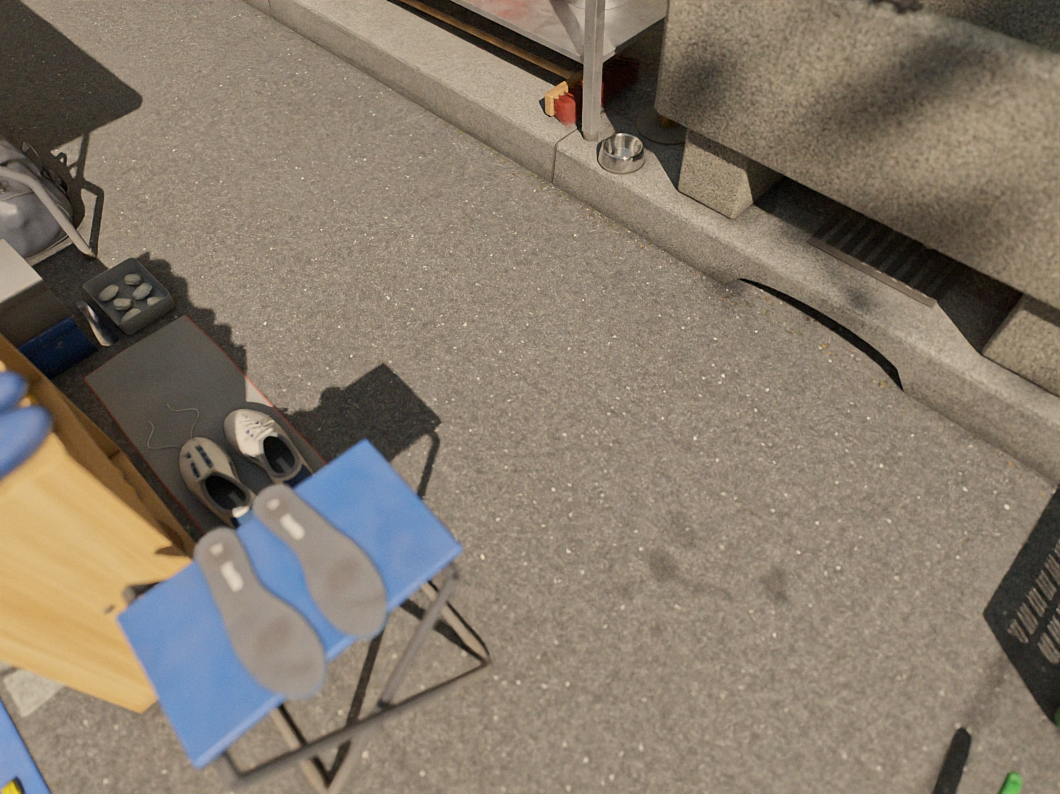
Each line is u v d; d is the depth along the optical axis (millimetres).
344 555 904
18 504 813
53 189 1934
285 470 1478
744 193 1676
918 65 1166
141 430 1580
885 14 1159
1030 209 1181
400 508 944
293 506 947
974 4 1450
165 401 1624
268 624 855
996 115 1129
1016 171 1159
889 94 1229
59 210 1780
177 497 1479
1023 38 1427
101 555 954
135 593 909
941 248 1338
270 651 837
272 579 892
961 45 1105
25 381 906
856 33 1205
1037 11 1383
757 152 1502
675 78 1535
